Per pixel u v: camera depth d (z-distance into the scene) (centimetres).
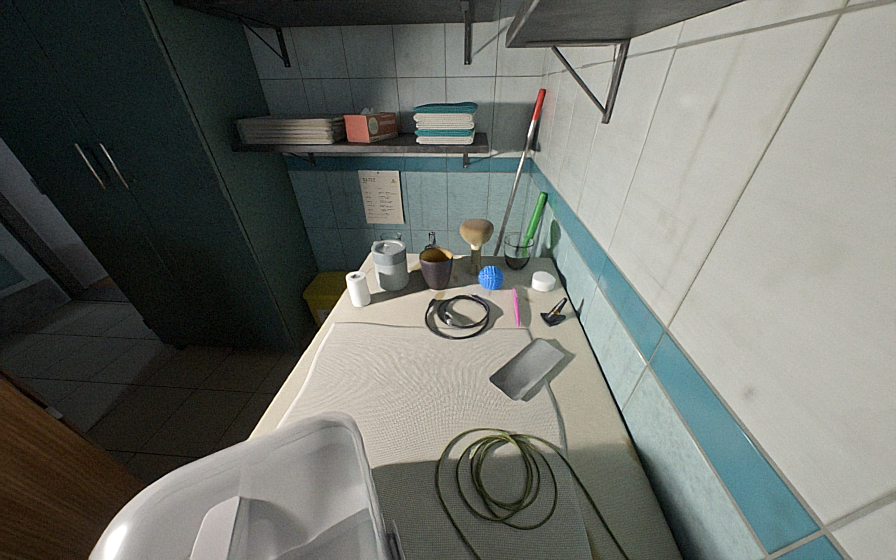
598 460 40.4
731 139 28.5
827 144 20.7
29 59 87.5
